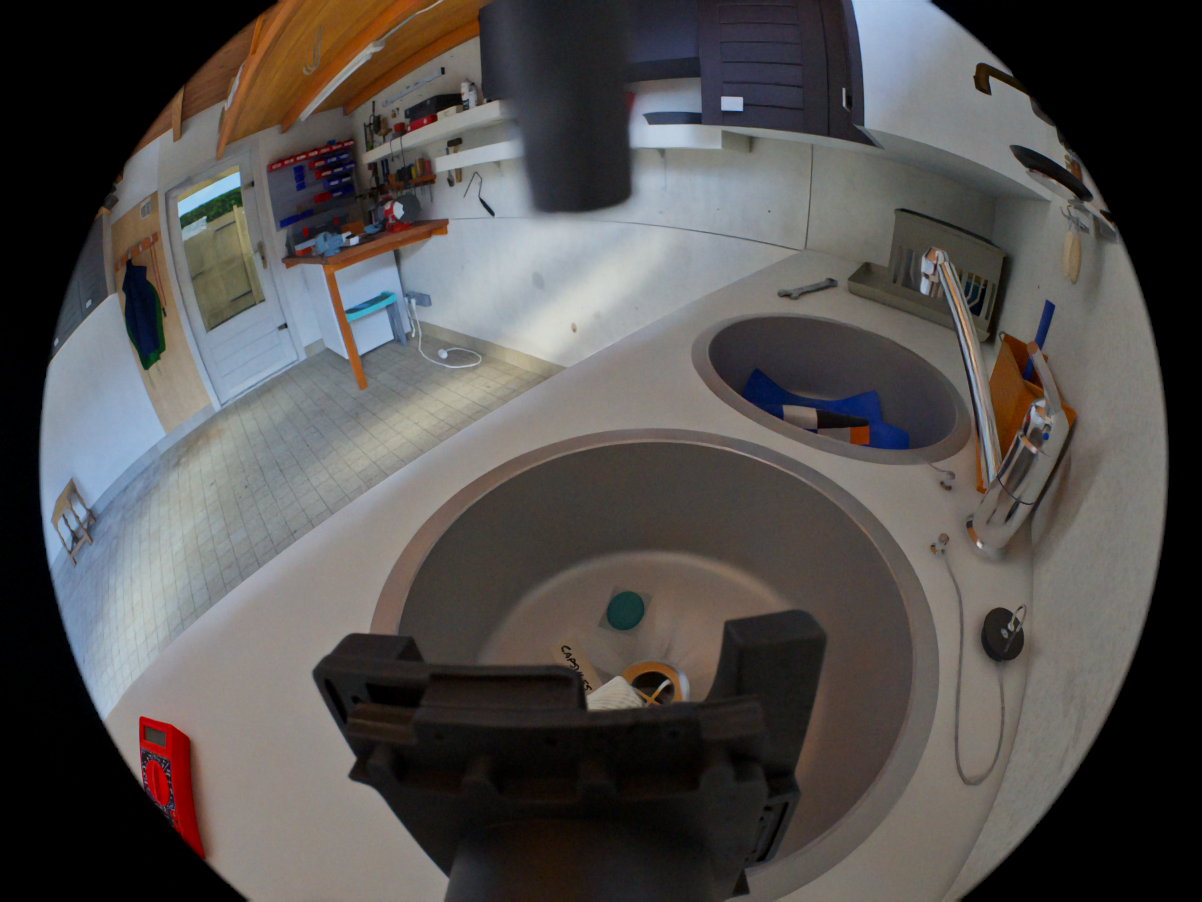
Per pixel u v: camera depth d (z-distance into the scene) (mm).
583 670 406
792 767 88
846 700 308
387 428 2116
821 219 1105
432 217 2323
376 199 2581
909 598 267
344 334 2234
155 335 1754
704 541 489
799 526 396
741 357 708
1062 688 125
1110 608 103
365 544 338
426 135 1649
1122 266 99
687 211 1386
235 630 258
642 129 1087
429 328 3032
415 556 327
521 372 2484
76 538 1284
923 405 571
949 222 828
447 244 2372
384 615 283
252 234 2241
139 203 1135
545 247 1910
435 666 77
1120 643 74
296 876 114
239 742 183
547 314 2154
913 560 295
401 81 1778
